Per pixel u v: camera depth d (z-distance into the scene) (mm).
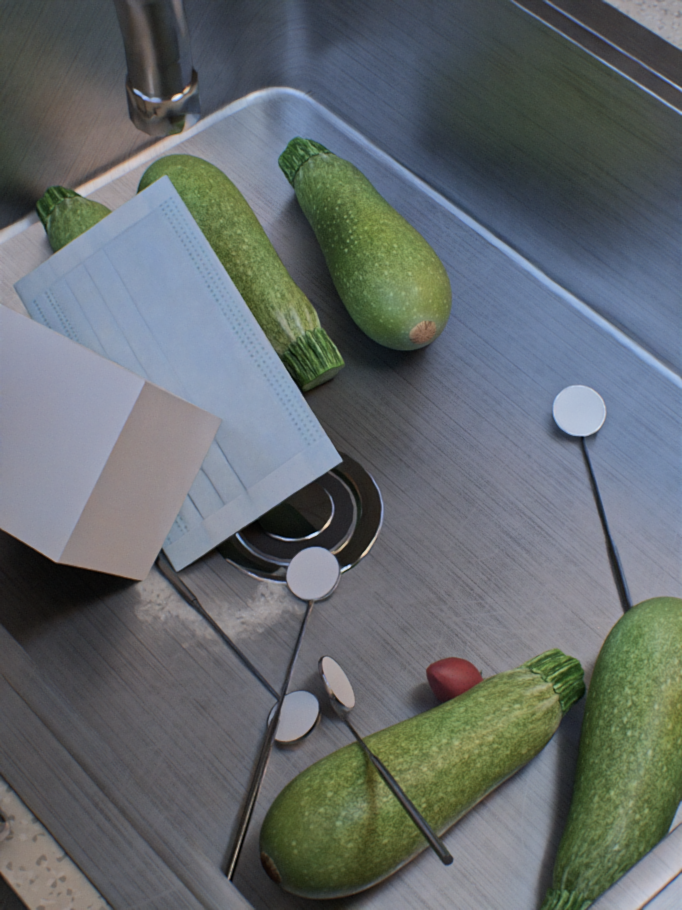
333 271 883
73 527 717
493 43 862
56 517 720
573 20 824
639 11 832
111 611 791
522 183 900
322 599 795
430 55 906
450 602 794
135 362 823
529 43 841
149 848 558
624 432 857
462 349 891
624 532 819
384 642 781
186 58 556
